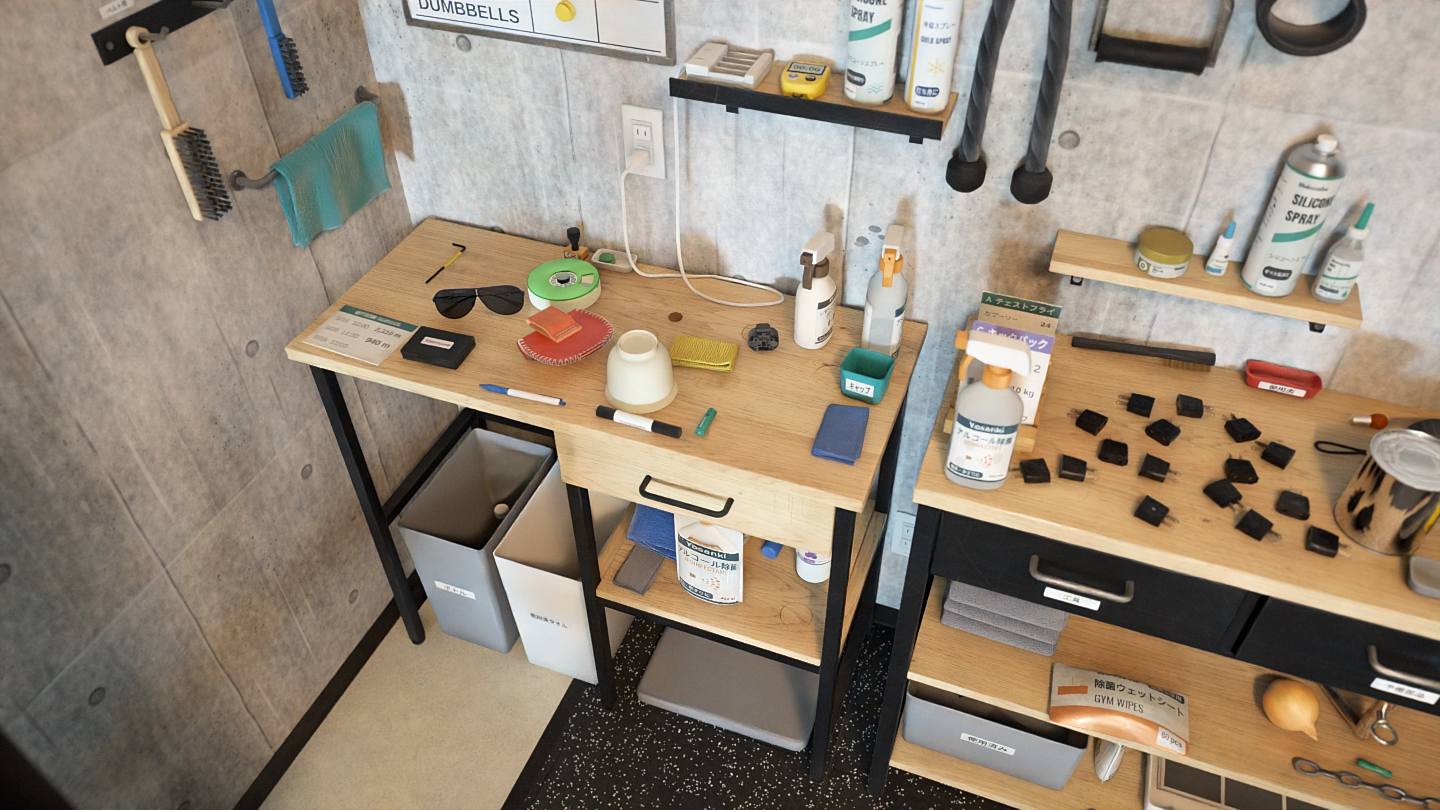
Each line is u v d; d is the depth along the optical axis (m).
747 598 1.744
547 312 1.587
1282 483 1.325
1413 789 1.461
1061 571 1.330
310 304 1.705
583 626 1.922
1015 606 1.582
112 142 1.284
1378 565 1.224
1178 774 1.764
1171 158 1.335
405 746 1.975
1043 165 1.358
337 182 1.613
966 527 1.341
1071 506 1.298
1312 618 1.228
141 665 1.536
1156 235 1.374
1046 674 1.606
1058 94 1.292
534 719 2.017
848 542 1.440
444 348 1.562
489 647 2.130
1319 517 1.281
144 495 1.465
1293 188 1.233
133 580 1.482
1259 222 1.347
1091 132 1.351
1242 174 1.315
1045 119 1.312
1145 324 1.503
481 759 1.954
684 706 2.003
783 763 1.944
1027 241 1.486
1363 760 1.483
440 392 1.525
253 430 1.646
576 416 1.474
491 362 1.566
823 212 1.580
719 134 1.557
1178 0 1.213
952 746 1.773
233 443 1.610
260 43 1.473
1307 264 1.359
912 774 1.926
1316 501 1.301
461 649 2.140
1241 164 1.307
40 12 1.159
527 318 1.577
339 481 1.895
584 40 1.525
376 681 2.084
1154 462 1.334
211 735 1.722
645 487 1.480
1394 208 1.275
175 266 1.422
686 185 1.640
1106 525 1.274
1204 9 1.209
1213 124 1.288
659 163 1.624
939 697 1.887
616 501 2.105
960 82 1.371
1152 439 1.388
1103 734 1.536
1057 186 1.416
